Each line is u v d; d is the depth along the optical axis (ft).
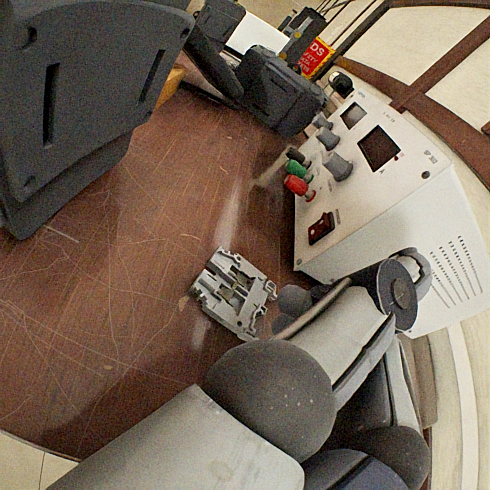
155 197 0.446
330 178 0.565
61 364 0.228
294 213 0.713
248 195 0.623
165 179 0.484
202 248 0.451
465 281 0.436
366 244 0.422
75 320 0.266
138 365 0.288
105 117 0.237
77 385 0.228
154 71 0.249
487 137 0.938
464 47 1.012
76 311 0.273
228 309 0.393
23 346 0.207
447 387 0.806
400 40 2.070
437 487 0.517
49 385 0.206
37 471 1.215
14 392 0.172
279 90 0.828
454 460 0.544
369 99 0.544
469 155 1.028
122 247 0.359
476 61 0.965
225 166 0.633
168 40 0.210
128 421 0.240
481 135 0.940
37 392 0.192
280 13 14.363
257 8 14.196
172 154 0.537
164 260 0.393
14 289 0.229
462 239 0.371
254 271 0.470
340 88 1.884
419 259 0.177
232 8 1.008
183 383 0.309
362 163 0.465
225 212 0.538
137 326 0.315
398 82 1.874
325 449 0.194
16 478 1.002
